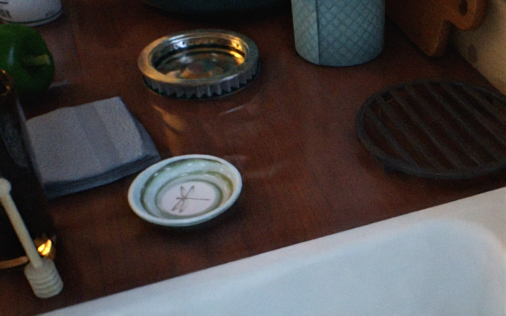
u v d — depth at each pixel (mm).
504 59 757
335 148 686
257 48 796
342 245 565
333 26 777
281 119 723
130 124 673
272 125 713
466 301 634
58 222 589
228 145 684
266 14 915
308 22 782
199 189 616
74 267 549
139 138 654
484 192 626
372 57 824
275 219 601
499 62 769
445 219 595
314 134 703
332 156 675
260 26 888
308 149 683
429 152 656
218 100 747
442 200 629
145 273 547
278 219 601
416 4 841
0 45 675
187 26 881
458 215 598
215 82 737
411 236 584
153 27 876
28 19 857
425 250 599
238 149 679
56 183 605
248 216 603
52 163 622
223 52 828
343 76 796
